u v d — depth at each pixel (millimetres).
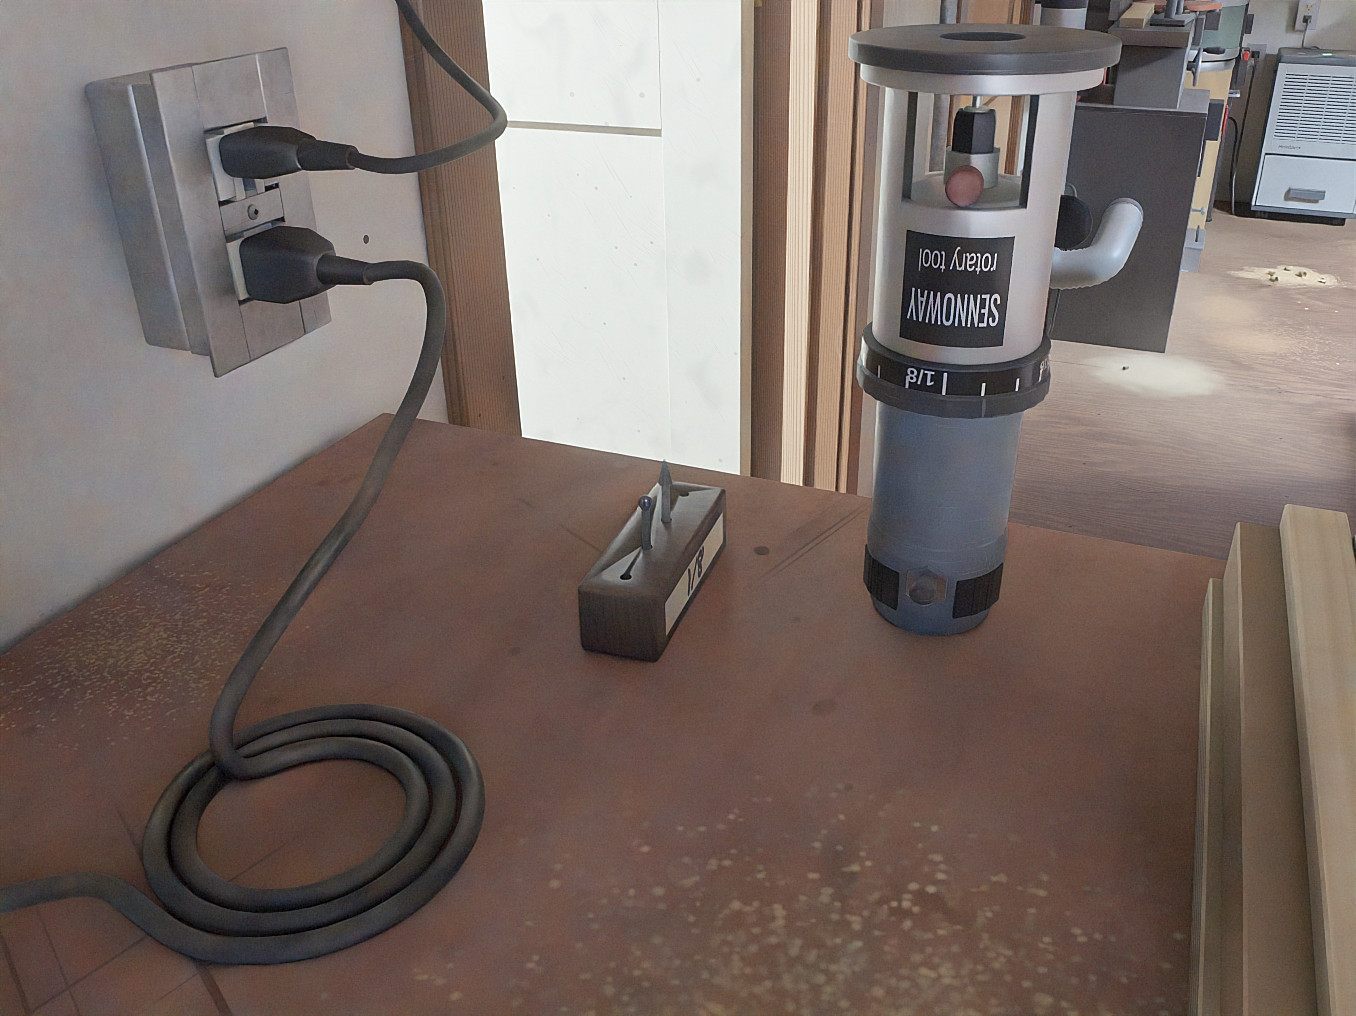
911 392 365
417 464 557
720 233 1468
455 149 406
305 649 422
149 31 447
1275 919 247
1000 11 2273
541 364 1707
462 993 286
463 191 638
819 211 1445
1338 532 375
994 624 424
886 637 418
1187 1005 276
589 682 400
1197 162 2807
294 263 430
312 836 336
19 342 420
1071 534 480
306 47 528
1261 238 4019
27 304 420
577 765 362
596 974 291
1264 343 3099
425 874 313
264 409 546
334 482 543
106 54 431
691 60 1383
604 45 1425
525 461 557
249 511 519
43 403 434
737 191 1432
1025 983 282
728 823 337
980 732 370
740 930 302
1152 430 2622
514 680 402
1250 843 268
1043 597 439
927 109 369
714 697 390
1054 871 316
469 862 326
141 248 436
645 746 369
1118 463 2478
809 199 1431
